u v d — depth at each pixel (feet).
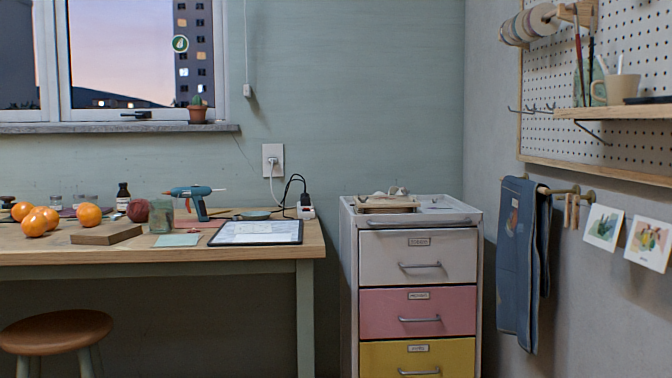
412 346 5.307
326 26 6.691
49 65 6.723
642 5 3.228
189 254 4.617
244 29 6.621
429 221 5.089
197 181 6.767
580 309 4.162
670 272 3.146
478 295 5.350
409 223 5.066
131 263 4.741
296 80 6.732
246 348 7.034
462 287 5.288
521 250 4.470
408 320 5.164
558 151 4.305
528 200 4.378
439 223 5.086
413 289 5.252
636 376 3.475
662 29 3.057
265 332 7.031
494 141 5.893
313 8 6.657
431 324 5.303
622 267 3.616
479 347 5.407
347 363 5.920
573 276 4.261
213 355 7.011
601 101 3.206
